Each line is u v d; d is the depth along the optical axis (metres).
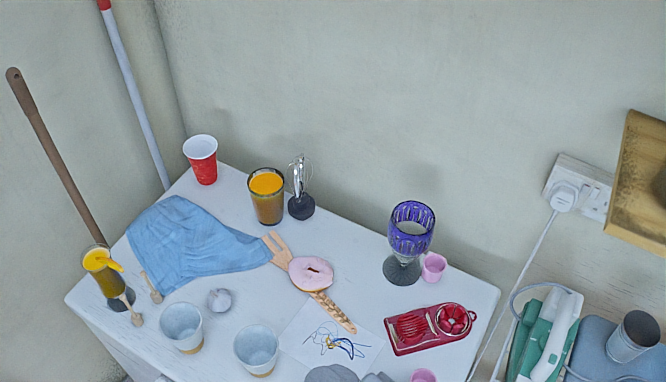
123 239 1.106
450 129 0.951
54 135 1.025
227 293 0.984
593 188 0.822
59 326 1.256
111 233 1.319
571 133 0.817
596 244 0.948
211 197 1.189
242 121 1.273
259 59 1.086
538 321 0.889
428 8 0.800
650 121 0.708
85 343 1.382
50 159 0.939
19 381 1.180
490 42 0.785
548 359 0.780
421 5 0.803
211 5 1.045
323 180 1.268
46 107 0.978
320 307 1.005
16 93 0.809
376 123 1.041
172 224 1.124
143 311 0.991
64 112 1.026
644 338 0.859
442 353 0.942
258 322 0.982
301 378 0.909
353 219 1.317
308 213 1.110
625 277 0.963
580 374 0.879
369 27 0.886
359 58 0.947
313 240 1.112
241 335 0.874
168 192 1.198
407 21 0.838
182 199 1.172
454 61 0.845
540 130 0.847
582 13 0.673
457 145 0.969
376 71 0.947
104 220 1.275
